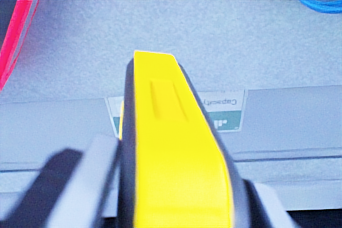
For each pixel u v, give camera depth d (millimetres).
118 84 238
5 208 396
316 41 210
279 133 290
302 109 267
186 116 67
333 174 342
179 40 209
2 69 170
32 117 274
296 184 361
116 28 203
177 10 194
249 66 225
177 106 71
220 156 55
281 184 362
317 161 324
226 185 50
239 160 327
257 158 326
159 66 99
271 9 193
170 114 65
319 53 217
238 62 223
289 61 222
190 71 229
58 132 289
